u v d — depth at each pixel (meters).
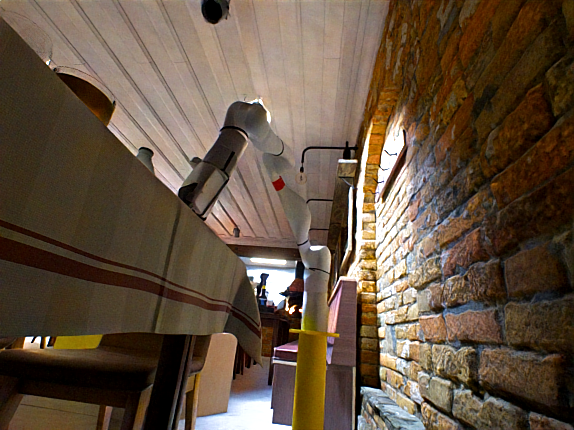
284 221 5.839
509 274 0.510
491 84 0.588
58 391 0.707
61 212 0.225
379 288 2.076
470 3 0.700
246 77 2.562
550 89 0.437
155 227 0.357
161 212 0.367
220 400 1.974
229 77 2.567
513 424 0.477
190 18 2.113
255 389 2.845
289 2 1.920
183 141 3.577
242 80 2.598
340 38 2.116
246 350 0.710
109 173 0.275
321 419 0.936
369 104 2.281
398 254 1.675
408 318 1.408
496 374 0.522
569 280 0.396
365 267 2.243
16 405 0.715
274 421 1.870
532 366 0.437
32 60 0.195
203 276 0.515
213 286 0.576
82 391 0.703
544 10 0.457
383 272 2.002
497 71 0.569
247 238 7.121
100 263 0.273
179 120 3.172
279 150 0.891
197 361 0.982
